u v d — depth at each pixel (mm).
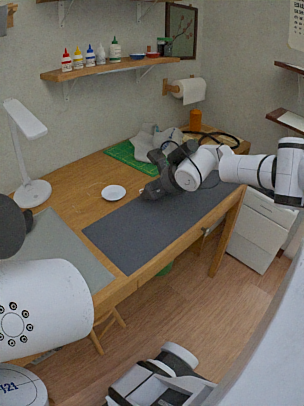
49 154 930
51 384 843
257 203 1199
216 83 1313
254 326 1129
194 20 1074
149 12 879
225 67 1211
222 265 1487
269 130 1207
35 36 624
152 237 689
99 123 1041
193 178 550
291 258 1478
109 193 840
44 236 679
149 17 897
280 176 395
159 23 954
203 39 1204
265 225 1215
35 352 109
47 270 137
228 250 1519
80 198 823
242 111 1282
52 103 827
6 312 95
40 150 889
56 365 941
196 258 1537
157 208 783
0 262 123
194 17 1062
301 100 972
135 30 895
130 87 1058
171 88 1173
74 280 144
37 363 921
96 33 784
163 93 1218
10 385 115
